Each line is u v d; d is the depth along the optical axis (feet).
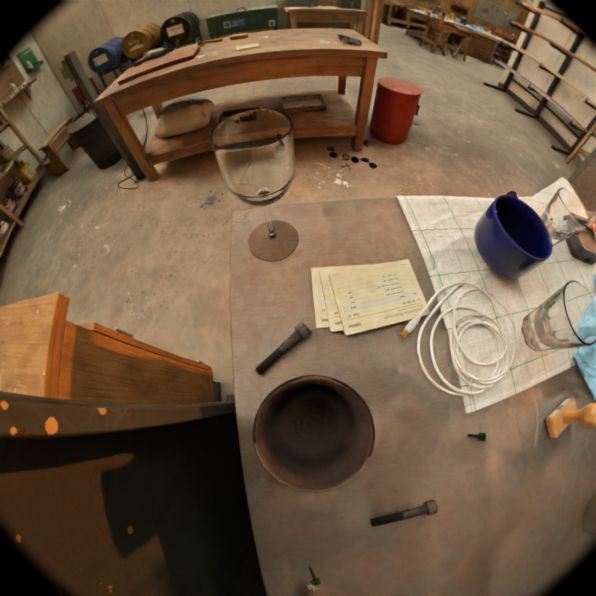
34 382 0.765
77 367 1.024
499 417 0.726
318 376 0.561
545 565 0.394
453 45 11.288
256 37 3.710
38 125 5.723
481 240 0.887
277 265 0.980
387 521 0.588
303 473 0.532
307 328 0.829
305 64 3.492
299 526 0.615
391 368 0.821
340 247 1.009
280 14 6.625
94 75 6.689
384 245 1.012
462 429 0.723
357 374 0.817
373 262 0.981
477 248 0.933
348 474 0.477
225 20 5.685
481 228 0.881
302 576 0.530
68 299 1.028
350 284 0.921
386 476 0.678
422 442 0.717
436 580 0.482
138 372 1.625
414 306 0.884
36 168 6.284
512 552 0.476
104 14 4.235
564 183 1.279
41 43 3.693
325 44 3.246
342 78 5.294
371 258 0.988
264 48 3.177
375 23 9.429
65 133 5.552
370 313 0.877
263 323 0.890
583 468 0.566
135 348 1.645
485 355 0.817
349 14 5.991
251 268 0.976
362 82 3.927
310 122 4.978
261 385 0.806
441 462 0.683
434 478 0.662
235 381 0.811
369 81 3.854
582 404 0.693
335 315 0.884
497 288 0.926
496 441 0.691
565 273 0.958
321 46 3.169
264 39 3.560
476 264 0.972
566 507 0.506
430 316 0.876
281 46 3.202
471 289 0.913
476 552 0.511
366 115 4.647
